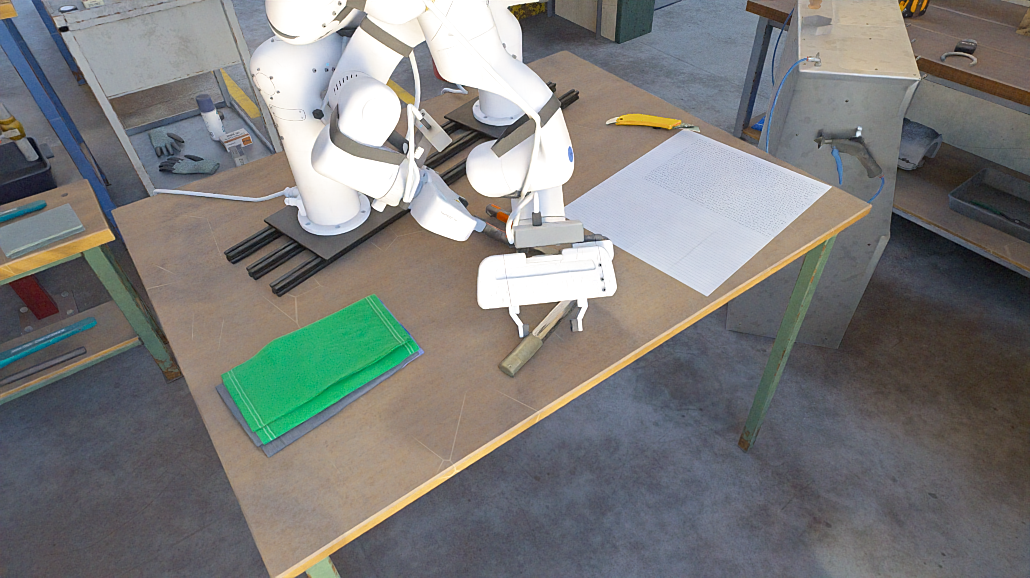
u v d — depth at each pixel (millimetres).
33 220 1555
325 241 1090
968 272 2118
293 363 910
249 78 2134
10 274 1488
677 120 1335
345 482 790
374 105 834
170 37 1963
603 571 1471
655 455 1678
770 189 1185
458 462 803
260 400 865
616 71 3275
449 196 974
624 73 3255
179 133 2622
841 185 1558
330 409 863
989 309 1999
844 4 1643
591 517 1564
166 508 1634
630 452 1688
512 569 1482
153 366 1976
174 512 1625
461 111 1394
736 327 1964
